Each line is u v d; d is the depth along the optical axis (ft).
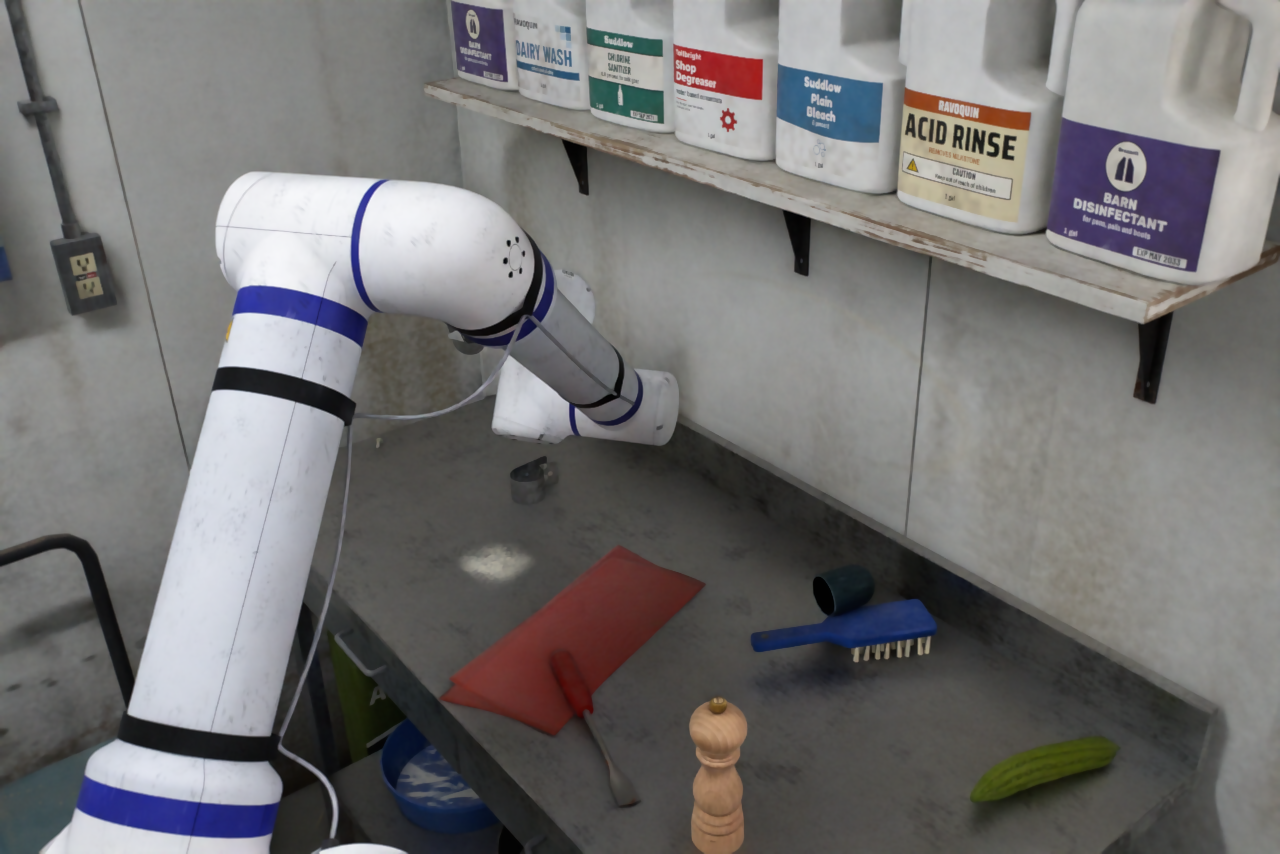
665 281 6.003
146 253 6.324
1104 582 4.388
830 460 5.410
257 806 3.138
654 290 6.103
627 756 4.346
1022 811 4.058
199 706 3.109
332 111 6.681
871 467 5.206
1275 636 3.901
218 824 3.042
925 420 4.860
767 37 4.301
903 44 3.857
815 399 5.364
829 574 4.812
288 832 7.940
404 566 5.482
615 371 4.596
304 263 3.367
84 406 6.408
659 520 5.773
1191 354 3.832
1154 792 4.118
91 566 6.248
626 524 5.749
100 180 6.051
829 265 5.029
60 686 6.897
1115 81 3.164
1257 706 4.034
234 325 3.385
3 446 6.221
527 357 4.014
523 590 5.287
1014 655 4.735
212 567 3.180
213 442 3.281
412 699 5.205
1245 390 3.723
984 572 4.857
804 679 4.699
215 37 6.151
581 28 5.062
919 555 4.995
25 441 6.281
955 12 3.493
